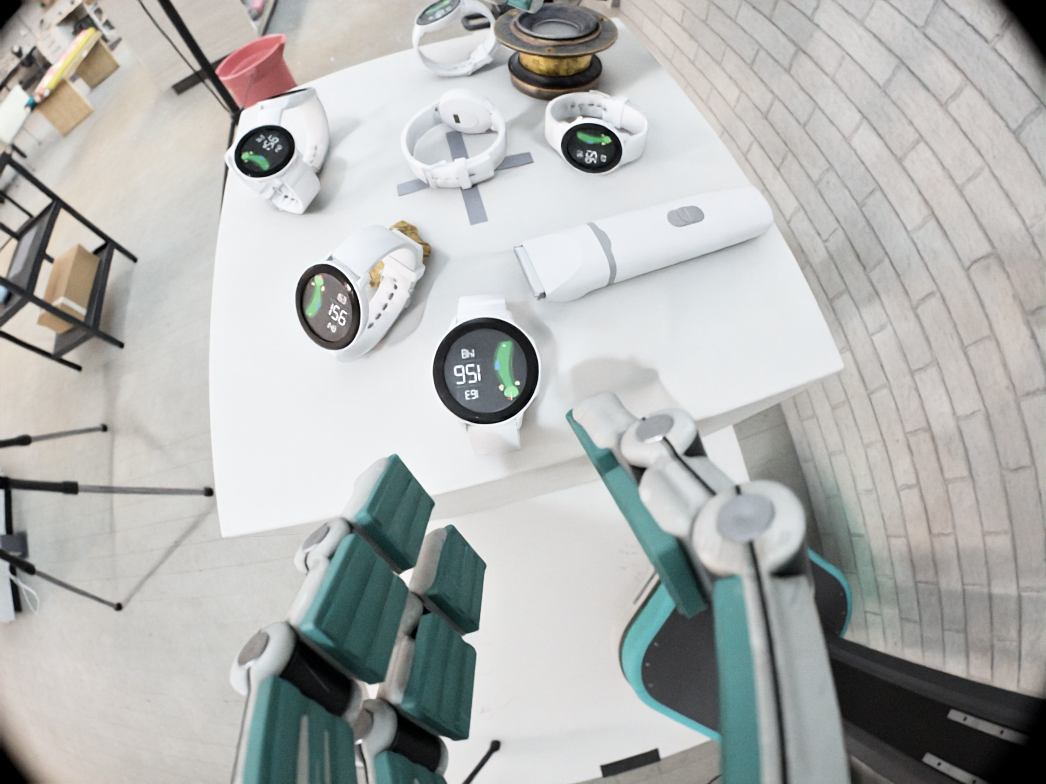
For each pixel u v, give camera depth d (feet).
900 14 0.989
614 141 0.791
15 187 6.159
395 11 5.609
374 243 0.603
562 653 2.952
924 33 0.929
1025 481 1.062
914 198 1.483
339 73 1.090
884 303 1.952
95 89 6.943
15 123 4.893
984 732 0.532
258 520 0.719
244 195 0.956
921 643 1.754
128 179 4.981
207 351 3.855
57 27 6.388
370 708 0.210
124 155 5.259
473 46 1.080
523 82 0.947
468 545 0.374
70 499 3.464
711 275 0.810
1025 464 1.065
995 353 1.211
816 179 2.191
